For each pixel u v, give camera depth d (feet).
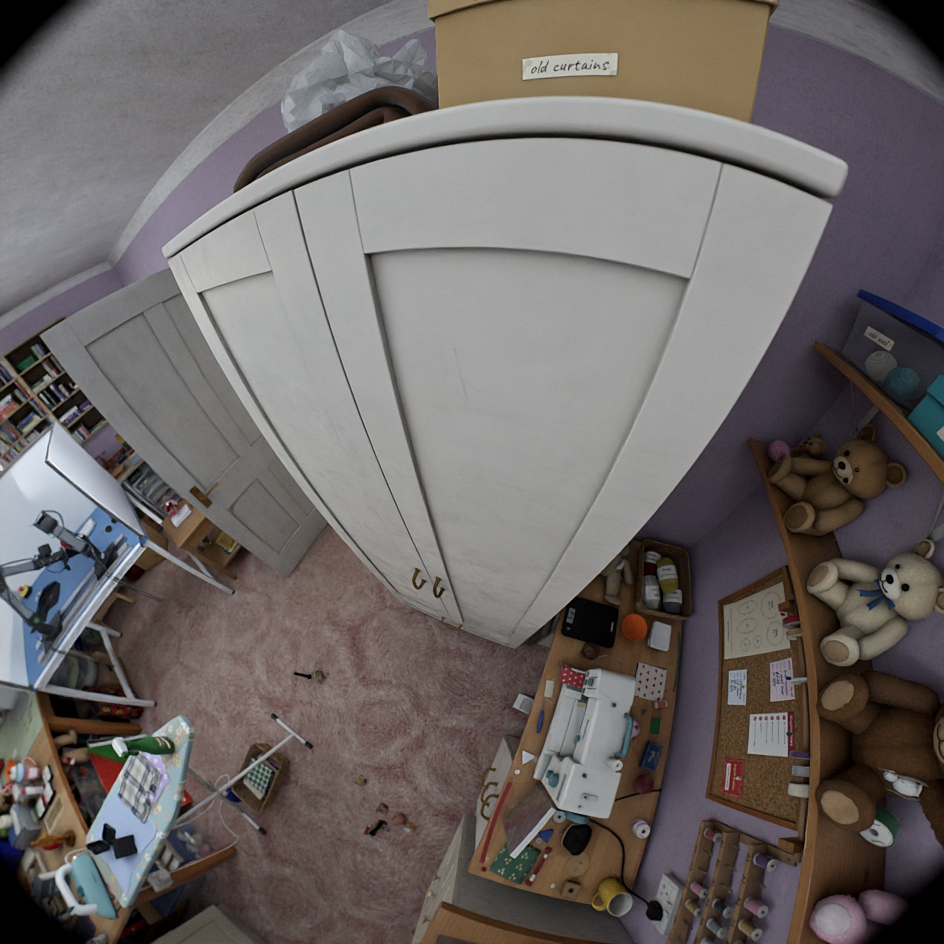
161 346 2.467
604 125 0.272
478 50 0.328
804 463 1.458
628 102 0.229
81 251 2.185
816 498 1.294
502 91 0.408
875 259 0.686
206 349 3.117
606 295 0.528
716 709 1.749
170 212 2.341
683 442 0.672
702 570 3.114
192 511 4.829
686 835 1.095
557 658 2.895
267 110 1.266
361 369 0.955
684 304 0.448
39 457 2.326
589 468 0.922
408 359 0.879
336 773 3.240
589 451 0.870
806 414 1.683
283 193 0.550
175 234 2.668
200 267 0.819
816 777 0.432
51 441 2.009
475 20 0.260
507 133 0.337
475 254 0.566
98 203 1.347
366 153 0.412
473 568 2.088
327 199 0.519
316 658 4.722
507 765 2.496
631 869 1.143
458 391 0.903
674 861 0.970
